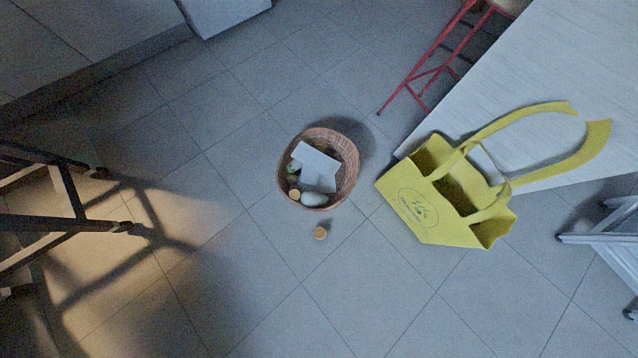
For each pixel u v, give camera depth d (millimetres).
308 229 865
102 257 806
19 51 830
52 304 746
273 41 1269
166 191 908
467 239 558
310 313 756
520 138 501
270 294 775
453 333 746
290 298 772
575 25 327
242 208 890
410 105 1117
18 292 717
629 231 749
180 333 724
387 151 1010
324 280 797
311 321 747
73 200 690
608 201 904
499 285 807
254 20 1335
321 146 935
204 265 805
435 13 1410
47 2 790
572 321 769
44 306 743
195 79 1144
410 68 1217
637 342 751
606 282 821
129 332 721
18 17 772
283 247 837
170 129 1023
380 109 1044
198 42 1249
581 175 453
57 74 951
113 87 1108
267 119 1060
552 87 396
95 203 881
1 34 774
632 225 758
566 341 746
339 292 783
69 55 932
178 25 1175
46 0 786
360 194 927
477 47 1298
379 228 874
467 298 788
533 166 521
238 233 852
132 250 818
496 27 1374
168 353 703
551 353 732
